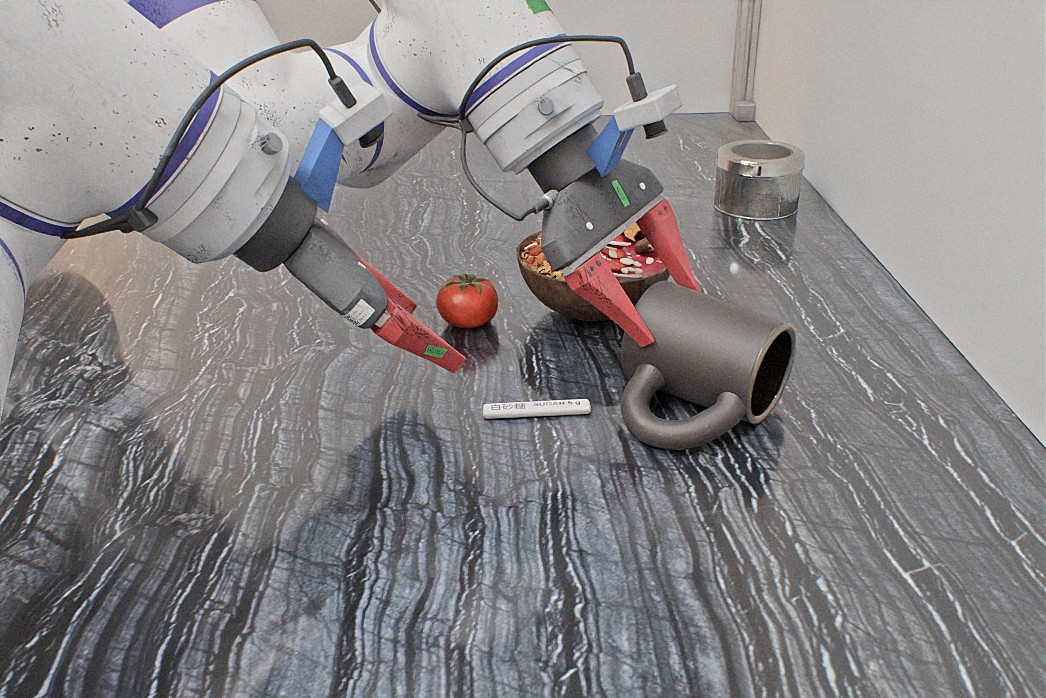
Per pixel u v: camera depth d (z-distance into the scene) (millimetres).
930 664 501
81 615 545
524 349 822
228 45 632
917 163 879
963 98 785
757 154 1152
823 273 954
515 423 717
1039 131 672
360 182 811
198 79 491
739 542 591
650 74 1495
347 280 535
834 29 1098
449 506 628
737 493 635
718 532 600
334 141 550
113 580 571
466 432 708
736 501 627
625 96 1512
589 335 843
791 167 1065
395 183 1237
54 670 509
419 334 571
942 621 528
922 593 548
